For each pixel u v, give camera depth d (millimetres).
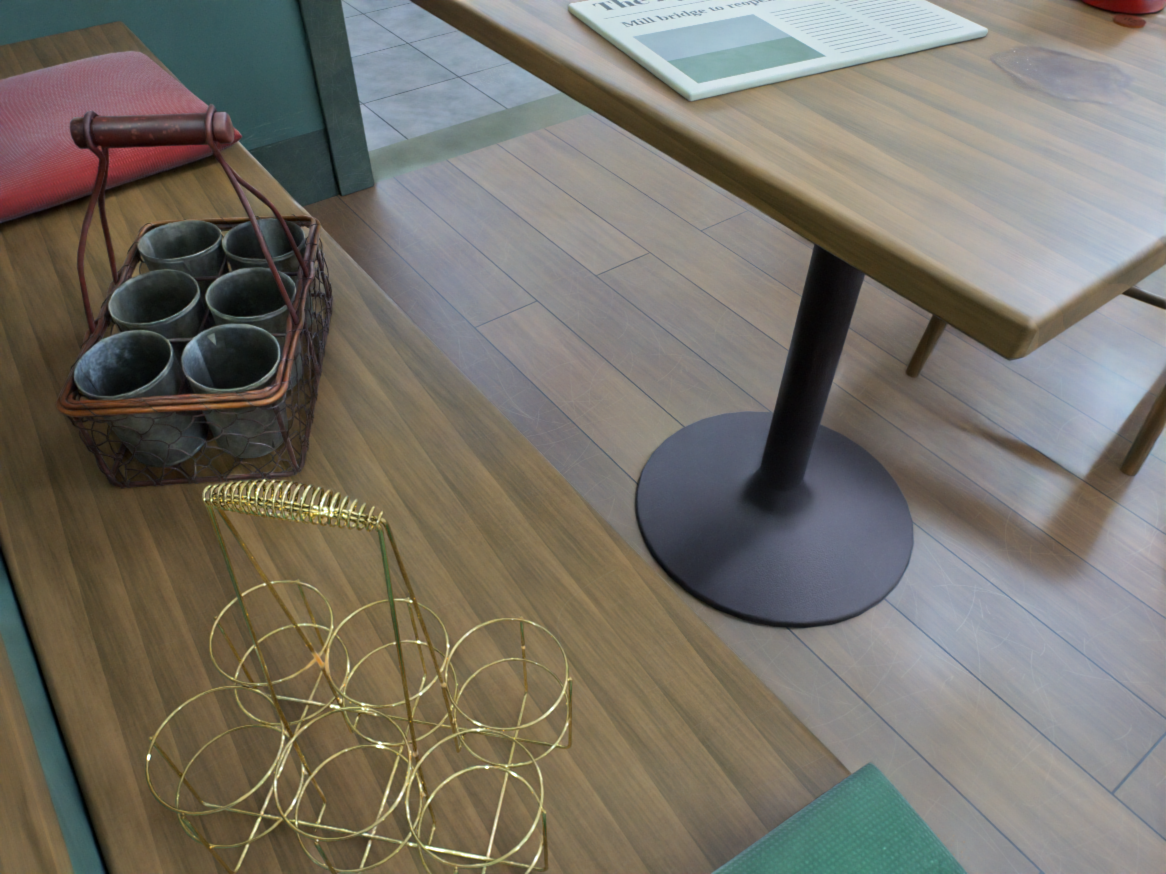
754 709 593
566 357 1549
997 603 1187
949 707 1077
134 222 1025
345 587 661
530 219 1878
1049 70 653
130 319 779
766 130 580
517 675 609
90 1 1446
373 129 2173
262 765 562
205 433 759
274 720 584
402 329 886
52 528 698
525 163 2056
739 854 490
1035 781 1012
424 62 2472
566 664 507
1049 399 1483
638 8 720
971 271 464
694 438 1387
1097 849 958
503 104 2282
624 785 555
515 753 569
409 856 523
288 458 756
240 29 1614
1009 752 1036
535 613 646
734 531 1241
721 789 554
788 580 1189
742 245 1814
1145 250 484
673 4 728
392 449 765
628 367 1532
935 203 514
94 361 704
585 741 575
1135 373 1534
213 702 593
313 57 1713
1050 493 1330
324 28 1693
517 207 1913
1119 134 581
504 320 1624
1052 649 1137
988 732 1054
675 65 638
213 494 363
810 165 546
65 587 658
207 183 1092
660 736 578
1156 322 1640
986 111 604
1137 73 653
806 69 638
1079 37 703
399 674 609
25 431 776
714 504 1276
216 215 1038
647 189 1975
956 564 1233
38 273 949
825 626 1158
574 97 668
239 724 581
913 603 1185
